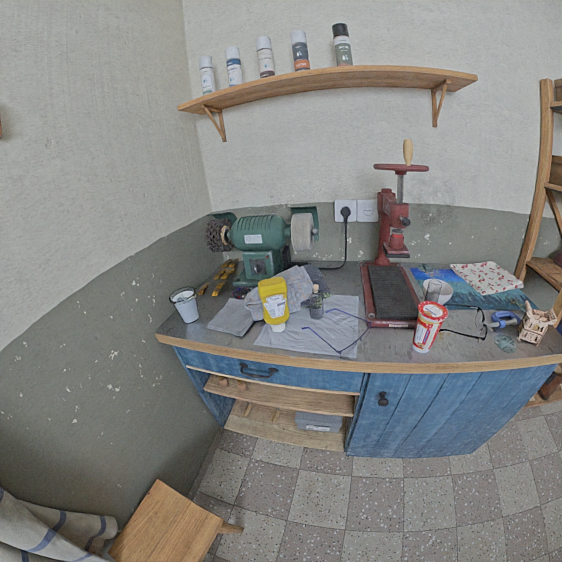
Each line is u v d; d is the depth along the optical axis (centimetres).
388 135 65.1
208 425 93.3
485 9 24.9
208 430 92.8
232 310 70.0
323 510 66.3
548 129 36.3
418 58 47.1
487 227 68.2
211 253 98.8
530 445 55.8
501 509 39.3
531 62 28.3
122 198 51.6
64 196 35.1
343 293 71.8
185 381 80.1
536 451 51.3
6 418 19.6
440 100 48.1
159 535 34.7
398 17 40.4
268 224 73.3
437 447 64.2
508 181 56.5
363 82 54.0
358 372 53.8
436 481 64.4
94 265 45.0
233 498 74.0
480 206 65.6
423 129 60.0
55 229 34.1
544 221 56.1
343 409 70.7
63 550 12.7
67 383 35.5
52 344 33.3
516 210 60.0
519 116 42.5
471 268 72.2
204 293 82.7
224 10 50.5
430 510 54.1
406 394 51.2
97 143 40.5
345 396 75.3
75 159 35.8
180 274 78.7
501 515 37.0
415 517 53.8
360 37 48.9
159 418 64.0
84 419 37.7
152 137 58.1
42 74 20.5
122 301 53.8
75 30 21.5
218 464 89.4
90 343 43.2
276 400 77.9
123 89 42.7
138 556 27.5
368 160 71.8
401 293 61.6
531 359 33.7
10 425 20.0
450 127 56.1
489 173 58.4
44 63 19.5
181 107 61.7
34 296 30.0
